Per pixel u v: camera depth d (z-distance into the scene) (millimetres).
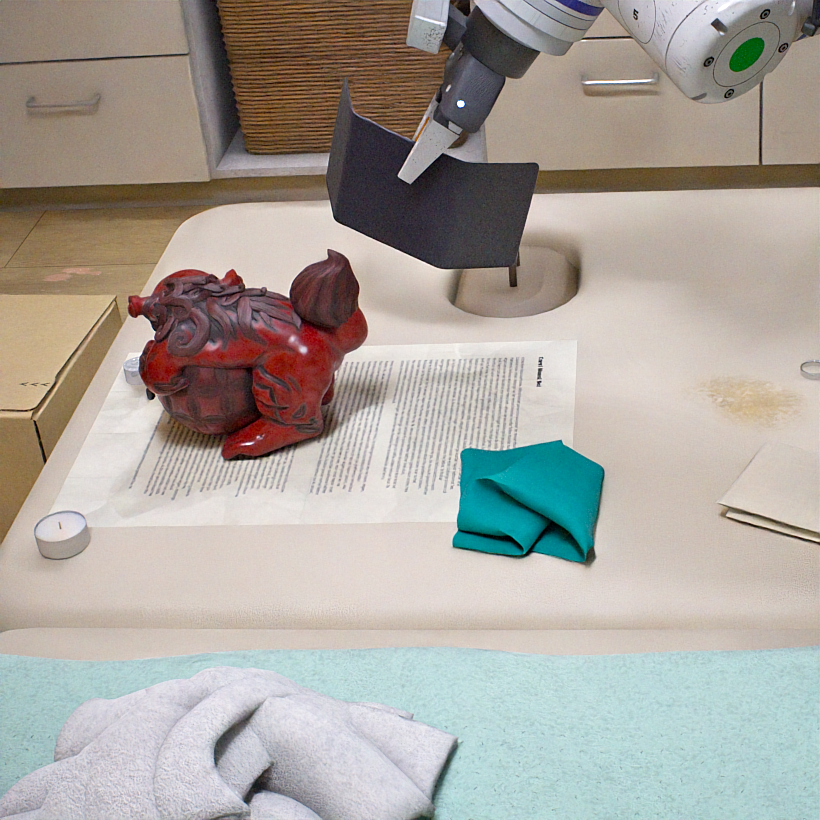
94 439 1277
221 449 1253
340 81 2976
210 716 866
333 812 874
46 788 904
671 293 1424
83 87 2940
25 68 2928
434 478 1201
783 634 1031
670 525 1133
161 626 1097
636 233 1530
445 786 925
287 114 3021
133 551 1146
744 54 1085
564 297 1465
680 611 1062
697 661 1002
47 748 970
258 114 3025
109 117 2968
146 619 1097
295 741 882
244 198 3113
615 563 1100
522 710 974
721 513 1141
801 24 1123
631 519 1142
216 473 1225
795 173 3002
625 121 2899
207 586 1108
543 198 1615
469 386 1310
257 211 1628
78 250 2991
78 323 2214
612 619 1067
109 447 1266
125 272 2899
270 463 1232
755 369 1305
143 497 1203
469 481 1176
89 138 2993
